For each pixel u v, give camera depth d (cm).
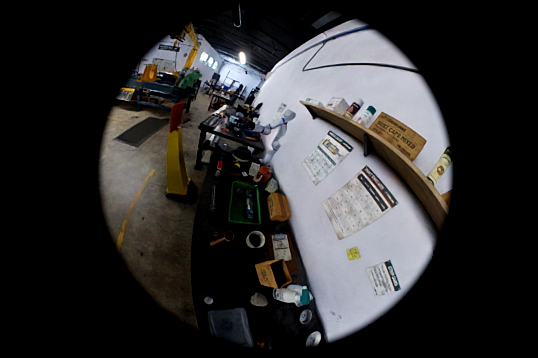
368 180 46.3
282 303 33.1
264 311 26.2
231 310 19.9
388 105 35.2
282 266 42.2
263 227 71.1
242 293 31.1
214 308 18.4
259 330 15.4
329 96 82.7
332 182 67.7
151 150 113.1
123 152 62.9
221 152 92.9
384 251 26.6
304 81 130.9
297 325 21.2
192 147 189.2
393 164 30.9
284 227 81.3
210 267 34.2
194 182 144.5
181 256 67.3
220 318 15.2
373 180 43.7
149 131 124.5
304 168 94.7
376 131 32.0
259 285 38.5
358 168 53.3
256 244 57.9
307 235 71.8
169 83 156.4
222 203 66.3
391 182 34.5
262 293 35.1
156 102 178.4
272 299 33.8
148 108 149.5
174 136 65.8
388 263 21.6
